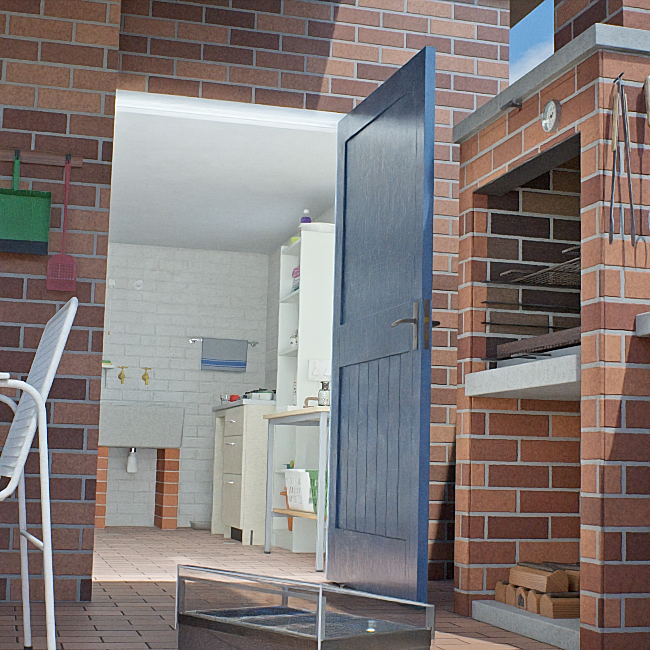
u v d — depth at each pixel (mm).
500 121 3736
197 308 9019
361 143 4850
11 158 4020
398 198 4389
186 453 8875
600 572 2953
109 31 4175
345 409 4838
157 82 4972
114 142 6096
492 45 5418
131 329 8866
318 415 5478
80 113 4115
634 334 3052
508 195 3981
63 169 4077
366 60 5240
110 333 8821
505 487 3863
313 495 5799
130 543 6858
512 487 3870
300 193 7136
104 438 8242
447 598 4371
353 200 4906
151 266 8959
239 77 5072
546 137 3402
